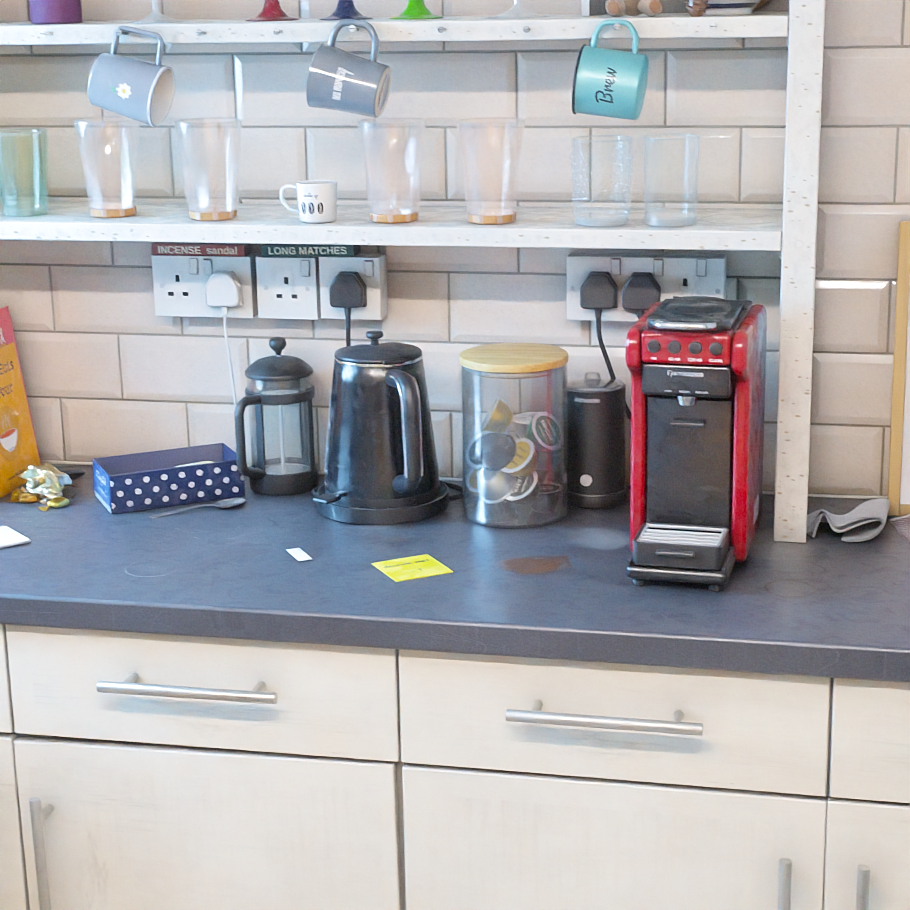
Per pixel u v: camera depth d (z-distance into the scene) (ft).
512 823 6.906
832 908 6.707
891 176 7.710
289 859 7.164
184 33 7.485
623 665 6.637
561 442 7.804
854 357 7.945
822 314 7.918
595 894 6.908
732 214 7.678
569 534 7.657
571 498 8.038
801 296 7.212
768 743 6.592
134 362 8.700
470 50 7.971
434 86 8.031
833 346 7.948
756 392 7.180
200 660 7.018
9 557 7.503
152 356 8.671
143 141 8.399
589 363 8.208
